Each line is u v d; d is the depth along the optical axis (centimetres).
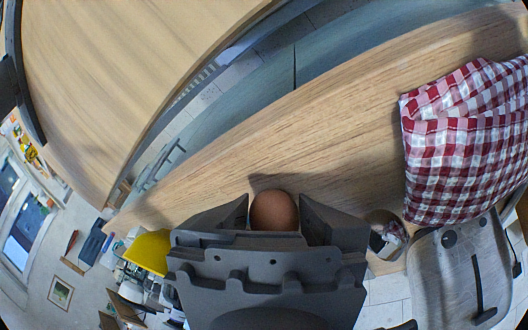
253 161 14.1
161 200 22.4
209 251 5.8
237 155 13.9
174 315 15.9
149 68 5.7
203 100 112.2
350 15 45.6
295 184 15.2
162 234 28.5
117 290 137.2
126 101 6.9
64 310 63.7
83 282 106.8
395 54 7.5
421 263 15.2
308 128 11.2
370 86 8.5
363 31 25.6
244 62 91.4
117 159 10.5
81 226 135.8
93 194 18.3
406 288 31.9
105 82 6.2
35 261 65.9
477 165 5.7
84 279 109.8
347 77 9.3
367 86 8.5
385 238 11.9
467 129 5.5
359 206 16.2
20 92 5.4
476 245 9.4
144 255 23.1
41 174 105.6
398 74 7.5
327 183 14.5
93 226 147.1
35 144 14.4
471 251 9.6
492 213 9.3
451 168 7.0
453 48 5.1
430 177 8.2
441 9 12.6
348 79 9.0
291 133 11.7
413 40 7.1
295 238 6.9
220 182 16.8
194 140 50.7
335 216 8.8
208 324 5.4
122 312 79.3
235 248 5.8
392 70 7.5
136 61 5.5
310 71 26.8
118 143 9.2
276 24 63.2
